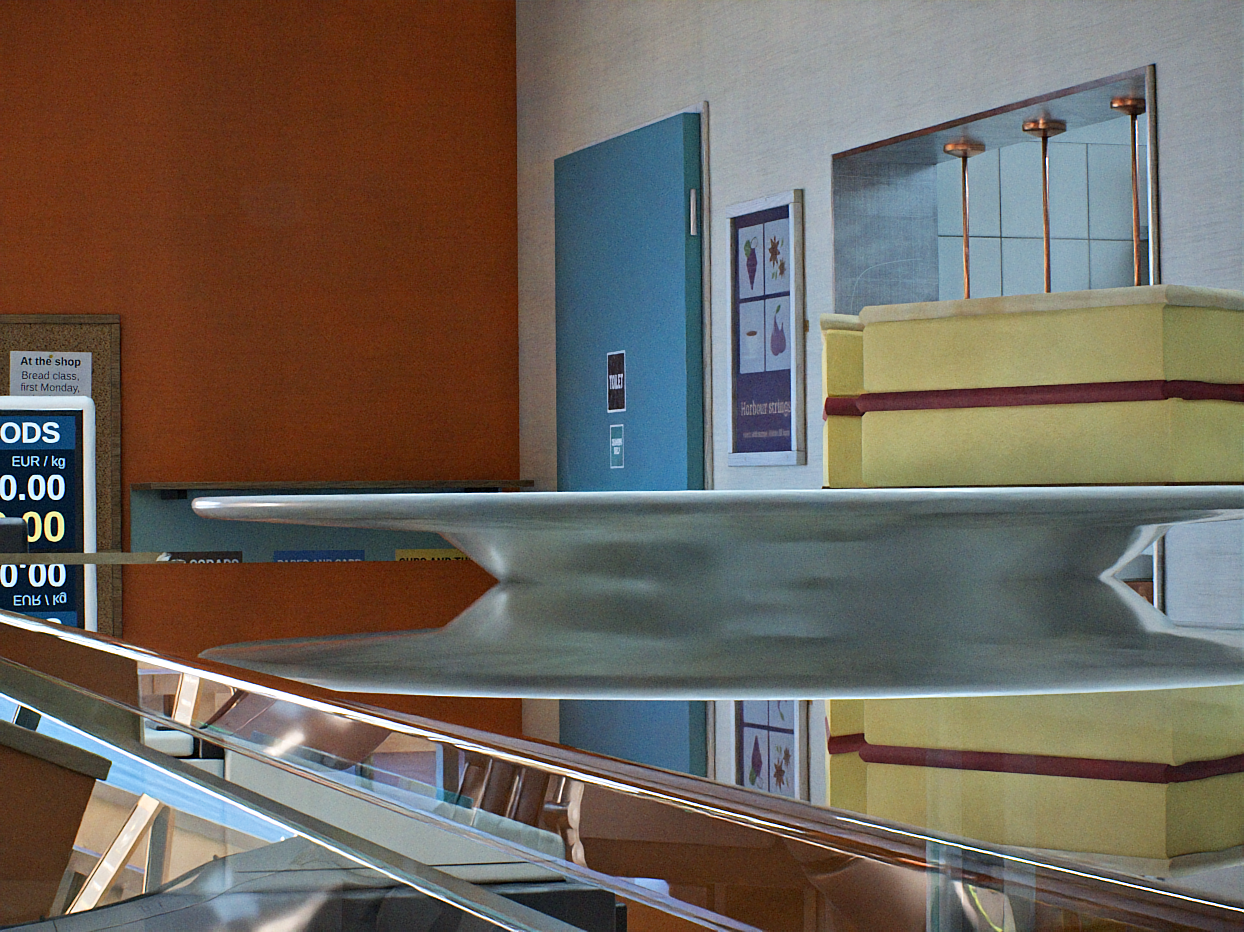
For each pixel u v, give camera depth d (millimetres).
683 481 7155
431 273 8550
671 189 7224
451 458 8557
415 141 8543
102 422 8278
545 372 8374
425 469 8536
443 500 674
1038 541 725
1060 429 736
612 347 7646
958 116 5833
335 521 717
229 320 8391
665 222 7265
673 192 7210
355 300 8489
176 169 8357
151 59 8342
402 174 8532
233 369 8392
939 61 5913
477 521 689
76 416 2906
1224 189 4865
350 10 8498
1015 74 5593
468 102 8587
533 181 8474
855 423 823
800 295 6587
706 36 7155
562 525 695
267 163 8427
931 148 6179
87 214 8287
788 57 6665
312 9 8468
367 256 8500
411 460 8525
